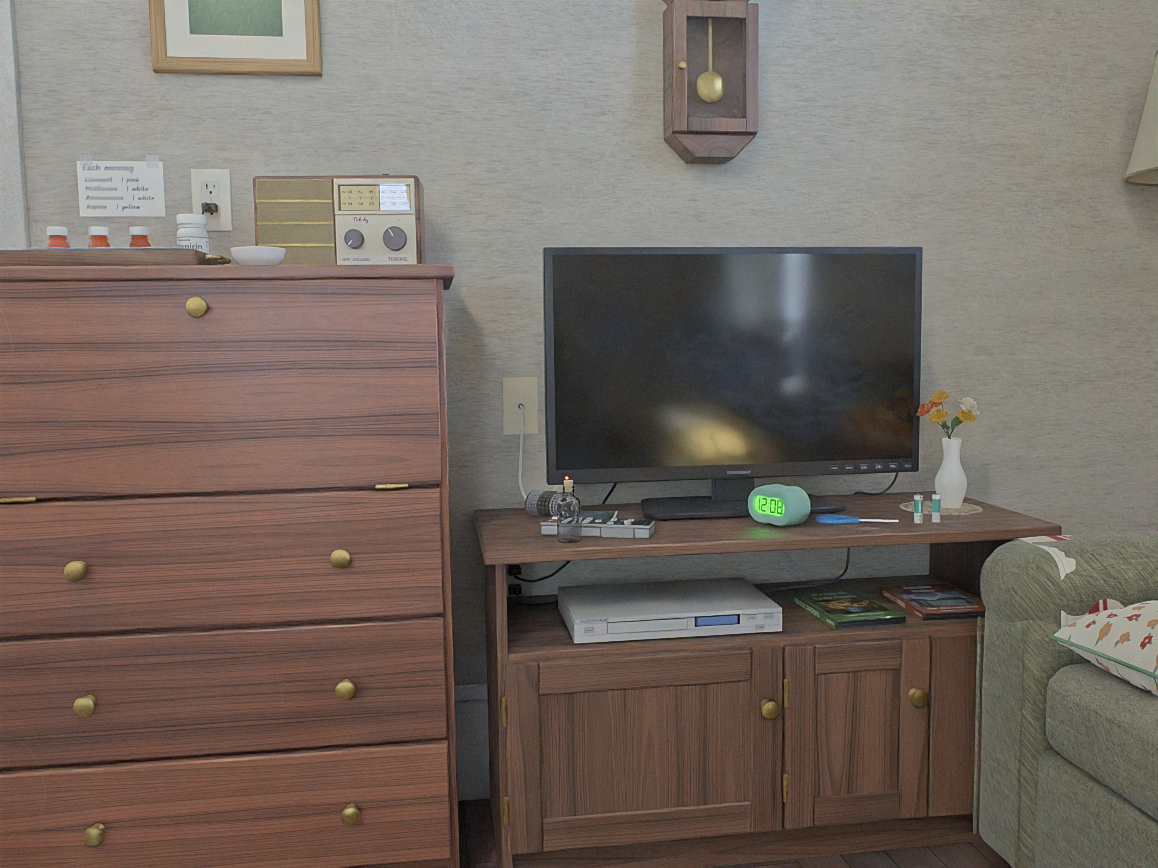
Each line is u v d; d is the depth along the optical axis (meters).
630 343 1.831
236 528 1.514
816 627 1.733
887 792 1.716
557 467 1.833
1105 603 1.497
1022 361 2.122
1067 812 1.439
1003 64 2.054
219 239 1.863
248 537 1.518
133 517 1.490
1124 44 2.089
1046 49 2.065
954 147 2.056
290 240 1.677
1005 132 2.069
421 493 1.550
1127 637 1.327
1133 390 2.167
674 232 1.987
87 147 1.814
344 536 1.539
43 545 1.475
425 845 1.604
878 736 1.708
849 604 1.824
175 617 1.513
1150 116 1.927
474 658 2.009
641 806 1.657
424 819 1.599
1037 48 2.062
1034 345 2.123
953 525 1.720
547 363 1.813
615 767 1.644
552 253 1.795
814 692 1.680
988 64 2.050
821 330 1.882
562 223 1.953
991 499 2.142
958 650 1.708
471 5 1.889
